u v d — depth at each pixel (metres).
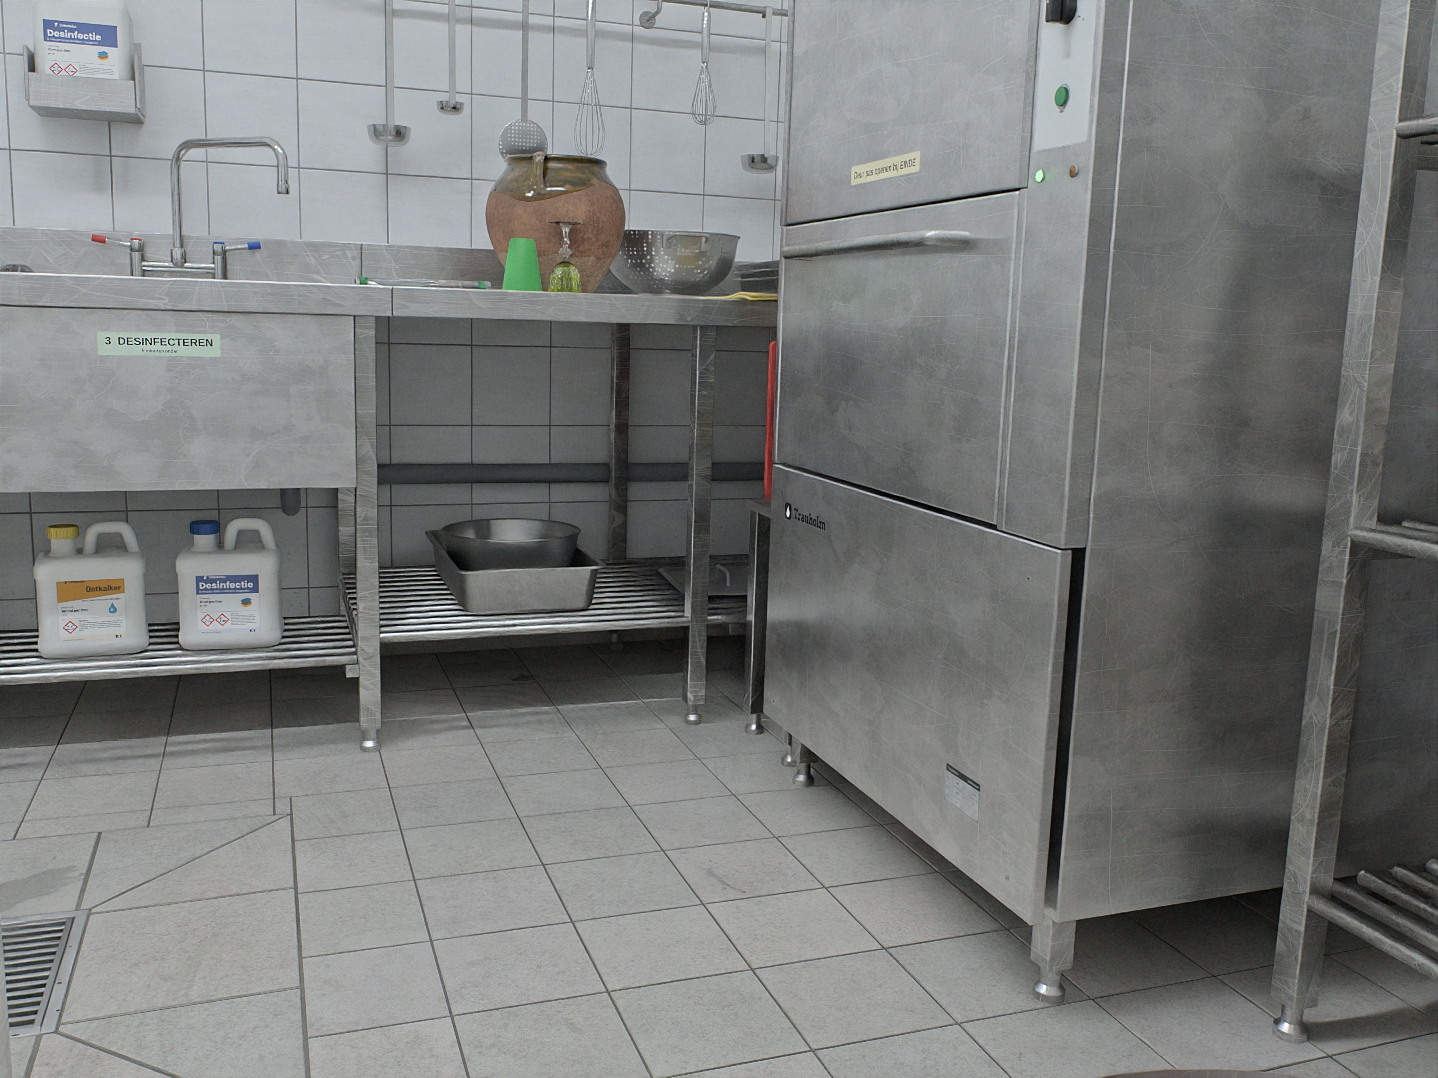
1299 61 1.467
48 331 2.141
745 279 3.043
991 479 1.605
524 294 2.390
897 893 1.923
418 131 2.987
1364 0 1.485
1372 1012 1.618
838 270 2.011
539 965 1.676
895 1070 1.462
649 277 3.097
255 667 2.370
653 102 3.166
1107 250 1.421
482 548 2.681
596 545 3.310
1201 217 1.457
